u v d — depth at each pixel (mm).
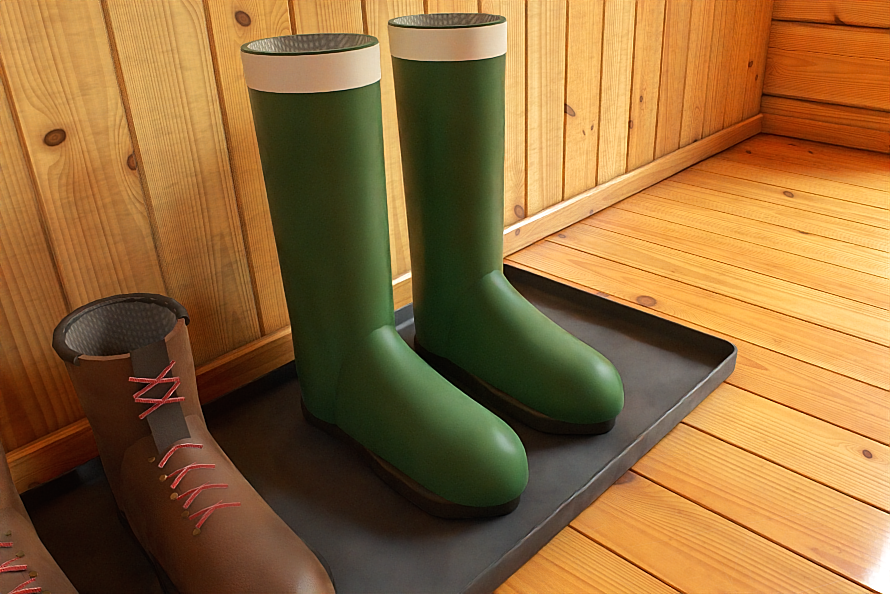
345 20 787
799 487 636
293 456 701
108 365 509
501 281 768
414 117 696
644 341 859
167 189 700
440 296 775
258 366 826
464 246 739
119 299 593
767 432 707
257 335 829
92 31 608
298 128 571
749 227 1167
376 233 630
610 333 880
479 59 655
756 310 924
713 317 913
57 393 680
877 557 560
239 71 717
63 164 624
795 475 650
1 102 574
